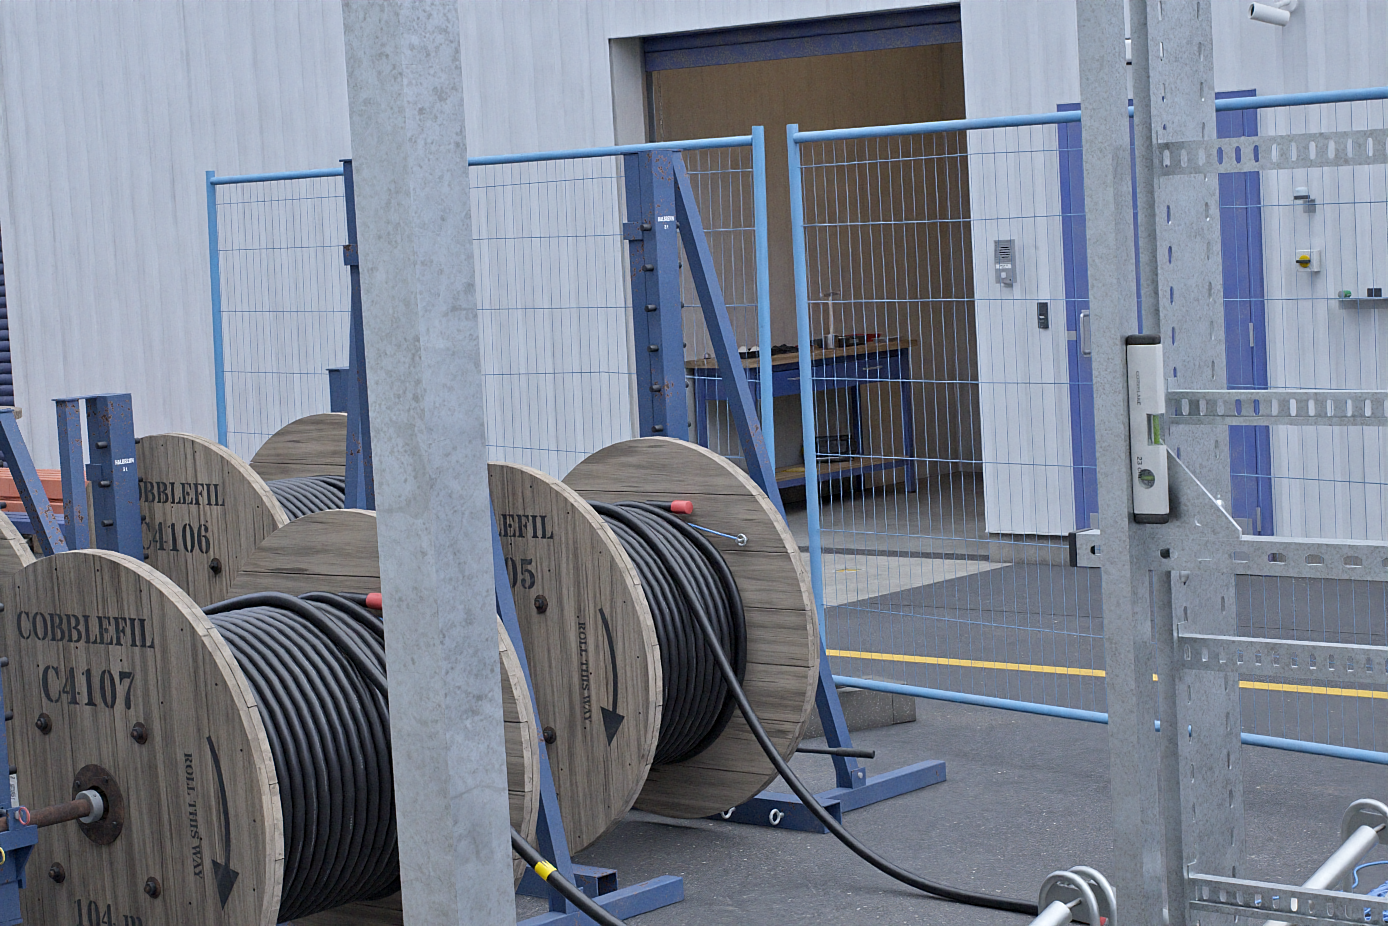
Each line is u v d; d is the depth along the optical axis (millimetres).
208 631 6018
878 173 17359
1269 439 12682
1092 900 5797
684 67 14969
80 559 6235
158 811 6151
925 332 17734
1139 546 3601
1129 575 3587
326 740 6322
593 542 7572
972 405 17894
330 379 9384
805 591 7985
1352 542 3446
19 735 6448
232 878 6012
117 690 6199
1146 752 3621
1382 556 3404
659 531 8045
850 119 17149
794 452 16816
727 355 8493
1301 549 3473
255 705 6237
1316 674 3539
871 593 12909
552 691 7728
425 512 1475
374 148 1471
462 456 1488
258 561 7008
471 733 1496
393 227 1468
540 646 7740
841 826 7585
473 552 1495
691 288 16119
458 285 1483
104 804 6271
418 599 1485
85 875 6344
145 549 8819
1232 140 3536
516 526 7750
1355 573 3429
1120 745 3622
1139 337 3556
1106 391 3580
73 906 6384
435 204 1470
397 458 1484
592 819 7682
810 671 7995
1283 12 12261
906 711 9795
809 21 14425
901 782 8657
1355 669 3503
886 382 17453
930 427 17789
